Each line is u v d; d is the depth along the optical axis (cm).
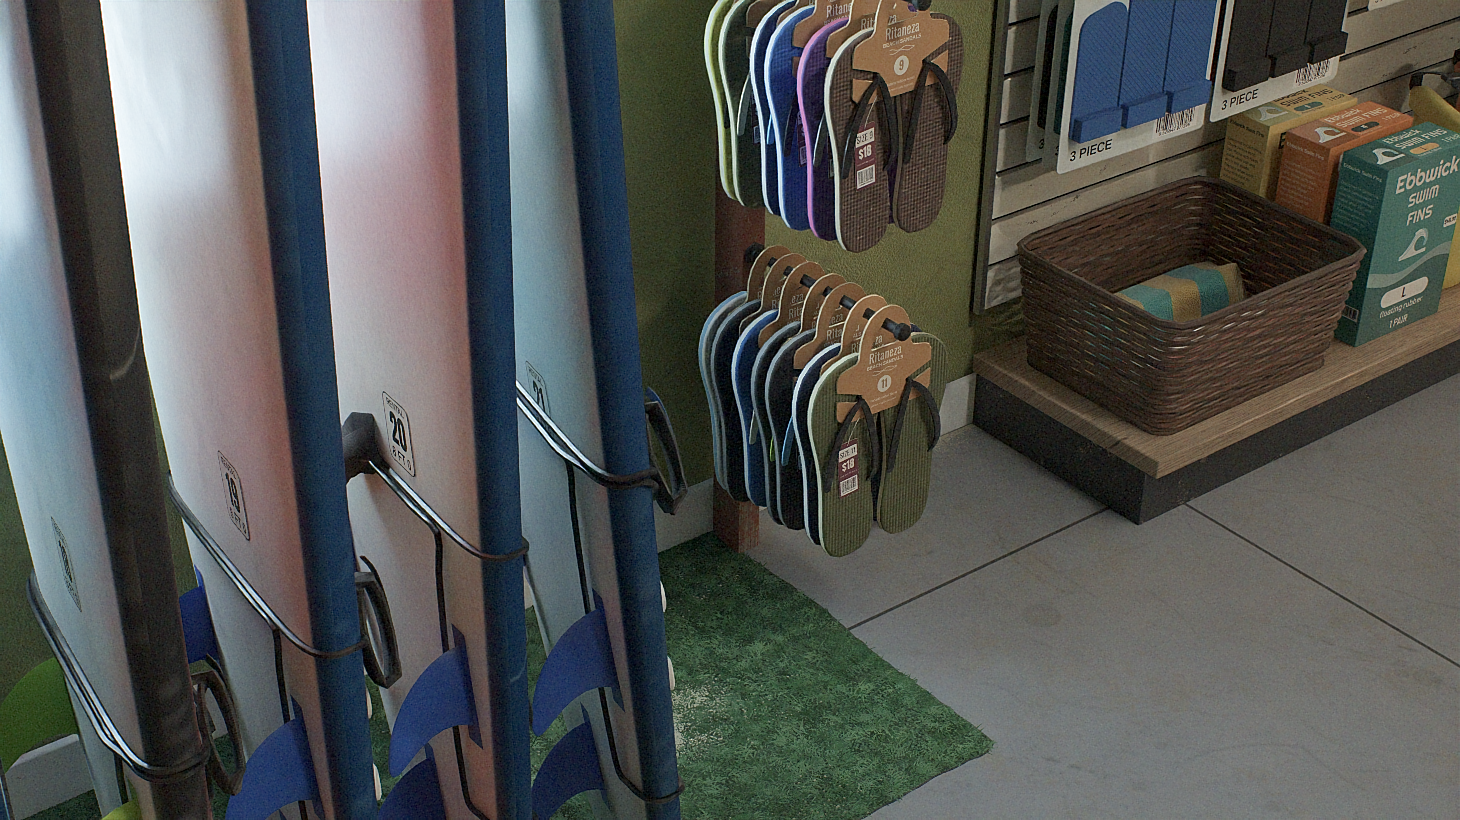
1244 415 306.8
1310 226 317.8
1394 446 324.6
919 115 243.7
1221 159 339.1
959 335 320.2
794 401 257.2
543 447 210.8
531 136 185.1
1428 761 260.9
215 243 173.9
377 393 203.2
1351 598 290.2
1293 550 300.0
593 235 180.8
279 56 156.1
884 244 301.1
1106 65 294.1
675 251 276.6
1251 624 284.8
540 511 220.4
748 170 256.4
